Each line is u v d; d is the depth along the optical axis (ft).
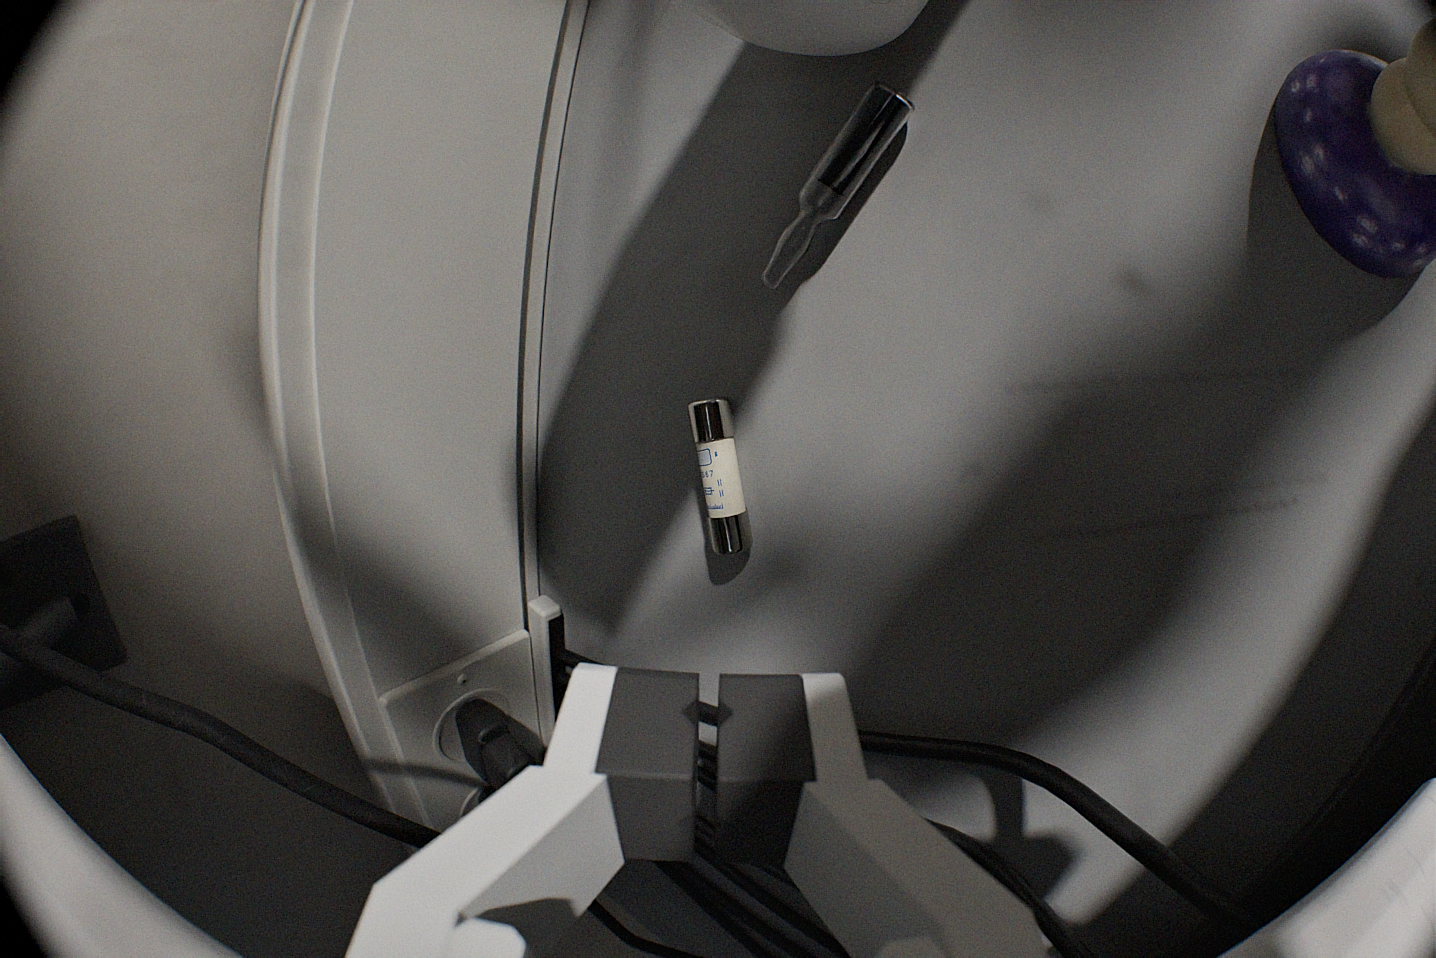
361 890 0.741
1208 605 0.254
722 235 0.405
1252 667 0.237
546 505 0.634
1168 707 0.278
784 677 0.196
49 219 0.164
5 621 0.174
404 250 0.390
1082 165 0.245
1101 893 0.320
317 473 0.396
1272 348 0.203
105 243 0.241
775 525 0.440
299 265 0.322
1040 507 0.314
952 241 0.307
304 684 0.605
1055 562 0.314
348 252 0.347
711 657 0.523
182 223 0.316
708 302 0.428
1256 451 0.222
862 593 0.407
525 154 0.446
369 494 0.440
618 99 0.431
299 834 0.612
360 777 0.718
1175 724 0.275
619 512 0.552
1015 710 0.349
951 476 0.346
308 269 0.330
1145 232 0.235
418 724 0.542
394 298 0.400
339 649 0.455
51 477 0.243
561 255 0.521
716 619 0.506
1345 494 0.185
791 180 0.359
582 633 0.655
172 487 0.393
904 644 0.394
